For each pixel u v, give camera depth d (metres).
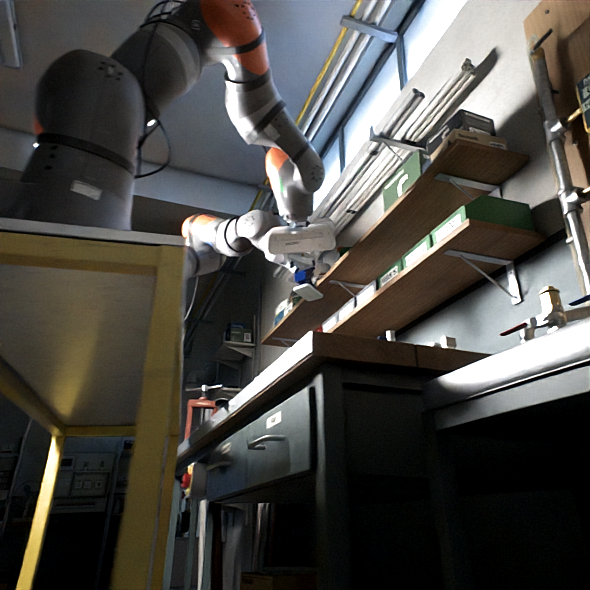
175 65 1.090
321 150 3.113
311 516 2.337
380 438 0.950
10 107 3.065
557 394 0.628
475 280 1.485
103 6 2.497
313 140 3.042
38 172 0.854
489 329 1.428
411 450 0.963
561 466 1.063
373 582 1.809
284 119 1.362
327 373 0.934
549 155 1.275
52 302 0.857
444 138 1.481
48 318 0.919
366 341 0.953
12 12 2.517
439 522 0.788
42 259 0.659
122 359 1.135
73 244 0.668
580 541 1.122
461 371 0.785
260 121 1.330
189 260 1.917
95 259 0.665
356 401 0.962
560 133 1.204
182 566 3.359
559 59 1.303
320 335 0.924
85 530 7.603
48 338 1.009
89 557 7.510
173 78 1.096
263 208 3.629
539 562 1.206
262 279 3.657
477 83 1.651
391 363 0.953
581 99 1.162
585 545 1.111
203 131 3.192
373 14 2.488
